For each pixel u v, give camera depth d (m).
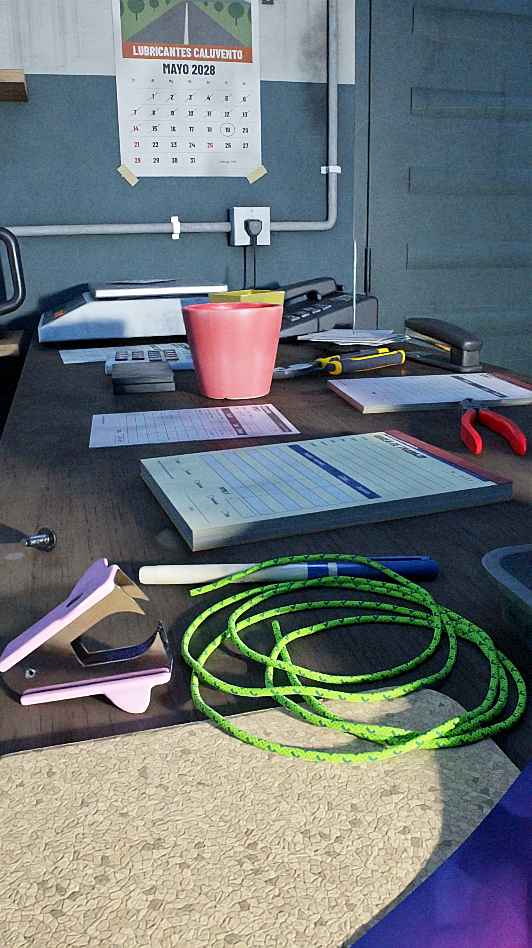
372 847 0.191
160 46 1.437
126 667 0.261
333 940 0.164
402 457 0.515
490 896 0.172
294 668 0.272
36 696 0.260
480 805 0.204
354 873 0.182
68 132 1.439
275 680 0.274
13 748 0.238
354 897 0.175
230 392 0.770
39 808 0.206
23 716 0.255
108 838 0.195
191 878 0.182
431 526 0.421
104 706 0.260
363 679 0.270
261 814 0.203
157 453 0.581
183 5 1.426
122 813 0.204
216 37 1.459
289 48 1.504
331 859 0.187
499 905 0.169
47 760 0.226
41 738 0.243
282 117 1.540
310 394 0.798
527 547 0.315
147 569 0.352
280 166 1.568
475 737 0.230
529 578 0.314
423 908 0.171
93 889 0.179
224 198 1.556
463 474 0.475
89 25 1.394
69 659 0.258
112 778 0.218
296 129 1.555
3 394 1.549
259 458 0.519
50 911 0.172
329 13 1.490
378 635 0.305
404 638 0.302
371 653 0.291
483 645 0.288
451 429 0.639
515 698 0.260
